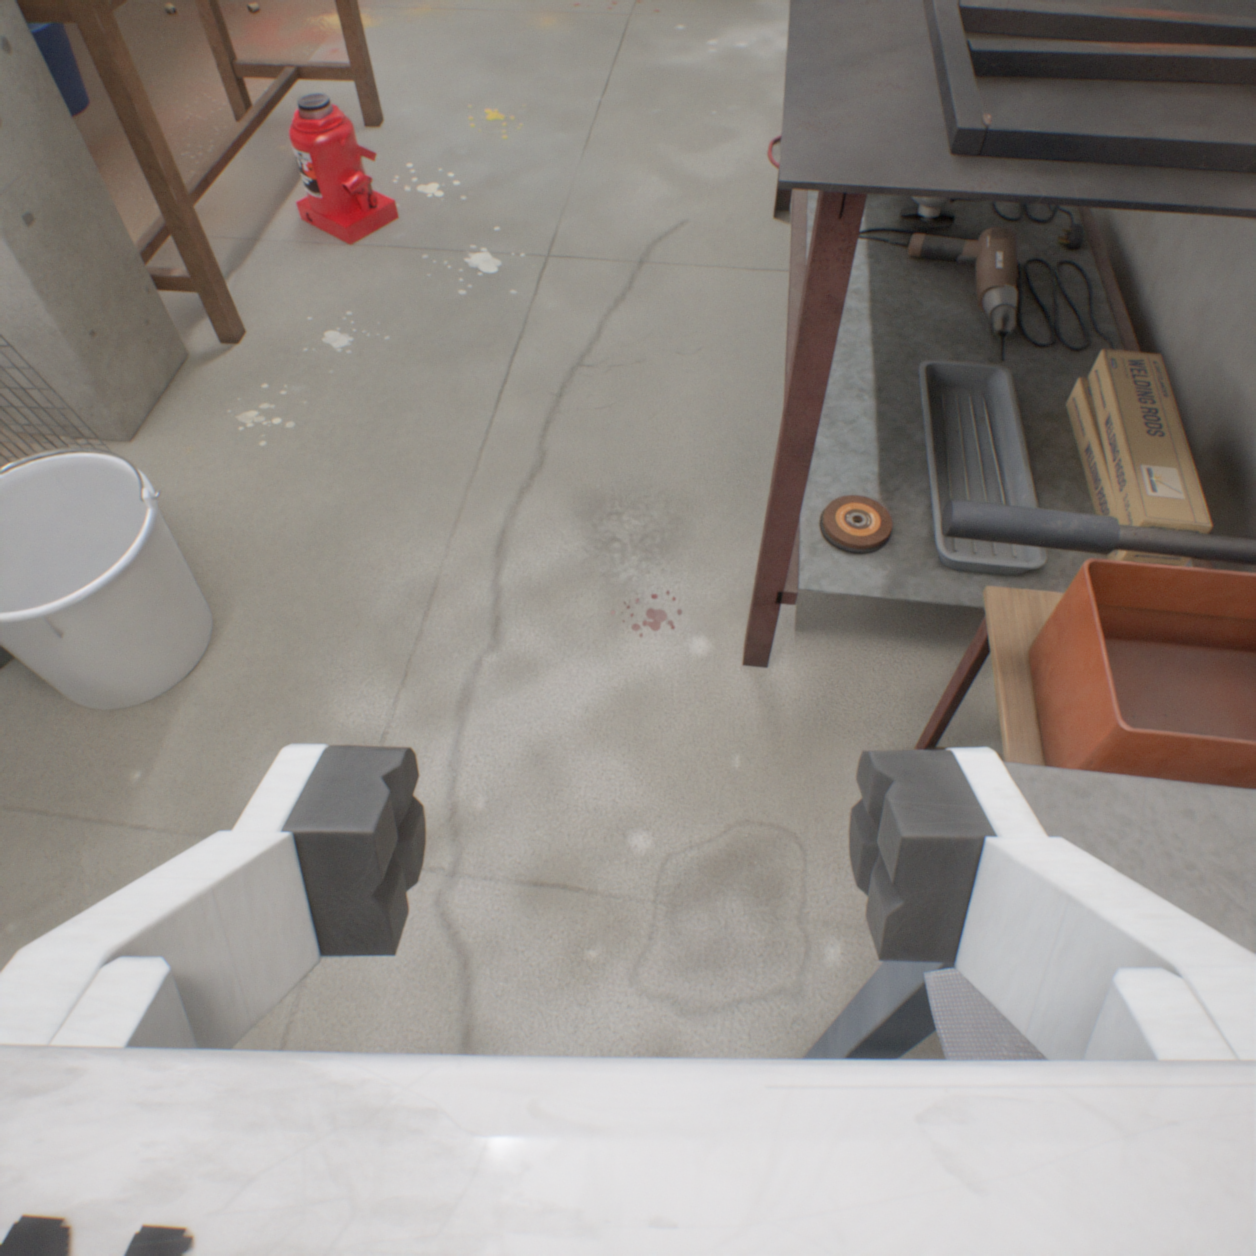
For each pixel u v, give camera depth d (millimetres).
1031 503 1265
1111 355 1350
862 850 101
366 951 95
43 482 1326
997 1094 53
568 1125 51
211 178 2095
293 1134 50
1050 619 801
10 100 1367
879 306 1620
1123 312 1604
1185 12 946
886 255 1720
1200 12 945
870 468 1369
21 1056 56
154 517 1238
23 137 1400
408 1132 50
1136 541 598
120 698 1347
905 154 765
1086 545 600
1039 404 1451
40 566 1392
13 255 1411
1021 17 899
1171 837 341
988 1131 50
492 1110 52
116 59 1460
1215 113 803
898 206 1828
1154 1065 55
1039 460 1373
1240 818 345
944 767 96
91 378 1615
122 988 68
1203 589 753
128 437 1734
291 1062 55
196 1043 82
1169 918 75
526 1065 55
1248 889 328
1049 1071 54
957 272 1681
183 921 78
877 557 1262
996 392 1458
